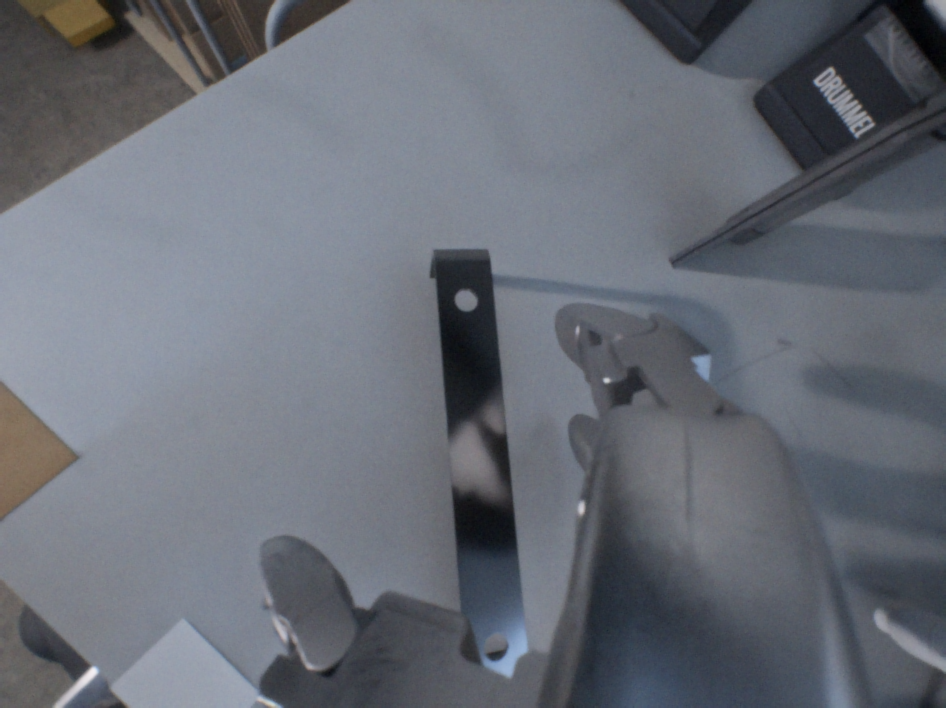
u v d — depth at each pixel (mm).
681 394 85
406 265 208
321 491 186
